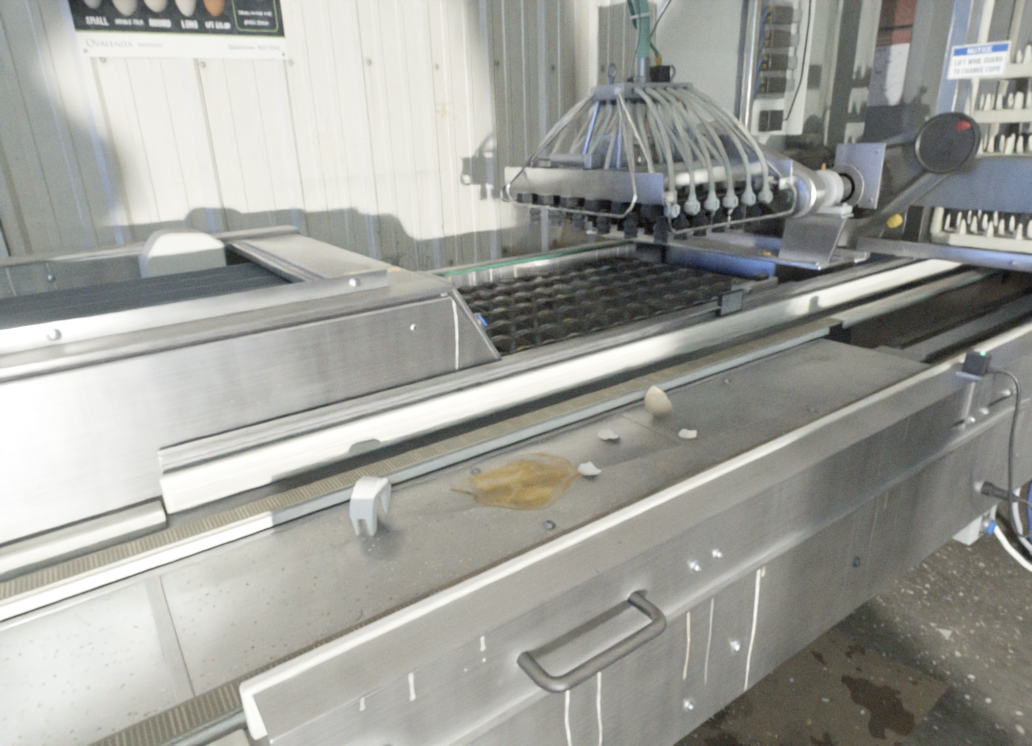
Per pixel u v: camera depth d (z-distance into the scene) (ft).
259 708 1.305
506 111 7.342
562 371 3.062
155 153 5.573
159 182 5.646
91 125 5.255
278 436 2.457
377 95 6.496
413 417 2.669
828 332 3.935
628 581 1.731
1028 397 3.121
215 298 2.415
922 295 4.496
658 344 3.388
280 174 6.182
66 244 5.390
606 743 1.948
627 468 2.525
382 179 6.752
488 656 1.506
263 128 5.990
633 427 2.859
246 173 6.014
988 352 3.013
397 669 1.385
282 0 5.806
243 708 1.472
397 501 2.367
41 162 5.158
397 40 6.464
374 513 2.142
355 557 2.066
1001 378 2.858
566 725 1.813
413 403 2.752
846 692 4.477
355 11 6.114
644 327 3.345
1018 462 3.422
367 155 6.536
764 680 4.599
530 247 8.012
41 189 5.194
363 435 2.561
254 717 1.357
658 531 1.811
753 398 3.099
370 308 2.625
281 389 2.467
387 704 1.372
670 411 2.889
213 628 1.792
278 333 2.405
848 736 4.162
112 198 5.436
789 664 4.724
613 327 3.662
